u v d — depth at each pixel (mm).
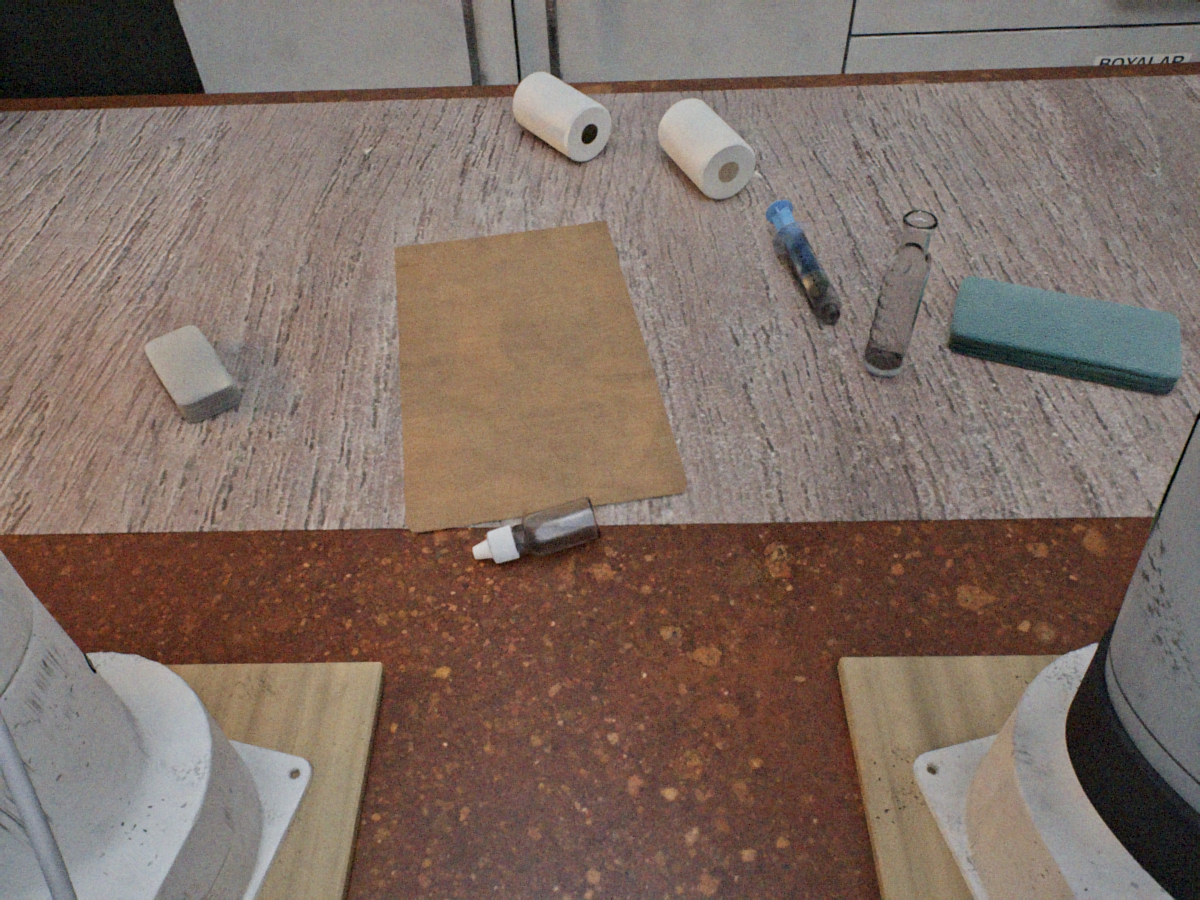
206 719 379
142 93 1711
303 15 980
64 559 543
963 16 977
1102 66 897
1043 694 372
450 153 832
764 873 411
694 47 1002
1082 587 505
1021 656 467
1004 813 362
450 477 572
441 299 690
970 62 1012
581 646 491
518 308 680
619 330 658
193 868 354
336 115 886
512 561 530
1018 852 354
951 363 625
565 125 780
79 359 661
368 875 417
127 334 678
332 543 543
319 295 700
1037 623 491
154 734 371
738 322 662
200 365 622
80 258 744
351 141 852
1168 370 588
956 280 685
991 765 384
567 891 409
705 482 563
